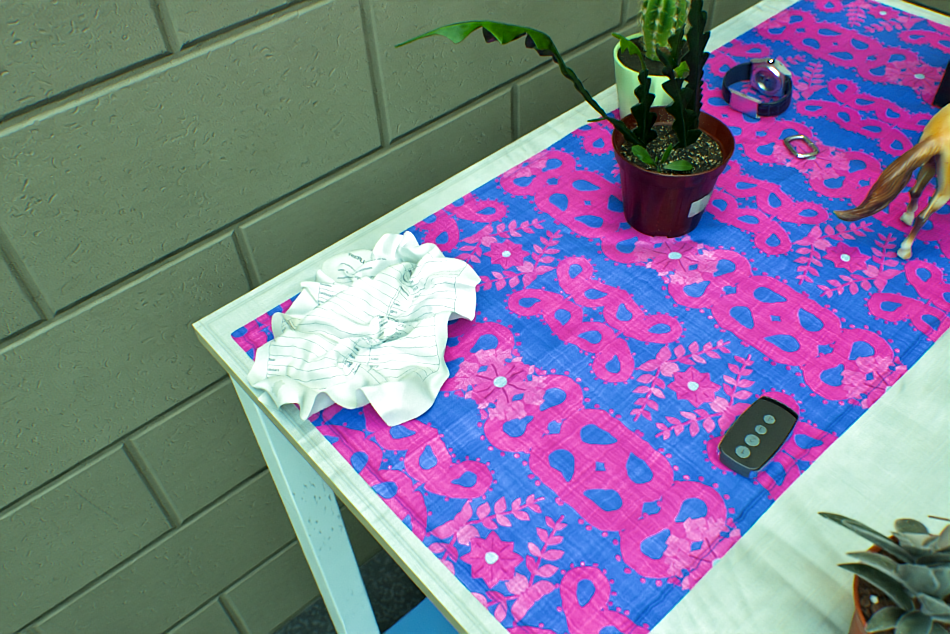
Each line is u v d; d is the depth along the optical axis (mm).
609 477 584
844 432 602
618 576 533
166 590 1162
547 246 752
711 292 702
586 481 582
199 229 870
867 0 1035
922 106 873
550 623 515
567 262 736
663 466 588
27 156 712
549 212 784
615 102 908
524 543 552
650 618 514
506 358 663
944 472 575
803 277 709
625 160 698
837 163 814
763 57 955
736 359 651
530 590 530
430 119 1006
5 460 866
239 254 924
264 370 662
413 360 665
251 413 770
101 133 744
